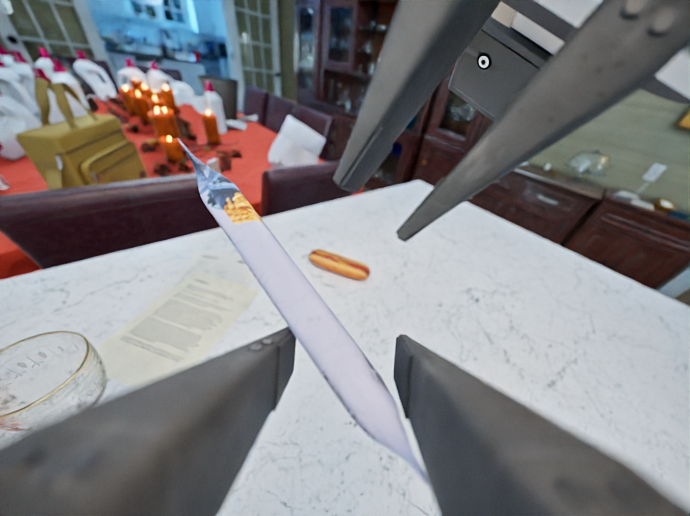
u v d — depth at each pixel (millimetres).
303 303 84
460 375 58
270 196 779
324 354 78
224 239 578
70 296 401
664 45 51
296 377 355
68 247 541
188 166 1111
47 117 692
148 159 1187
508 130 63
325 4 2898
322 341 79
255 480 264
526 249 770
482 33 112
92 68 1811
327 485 270
